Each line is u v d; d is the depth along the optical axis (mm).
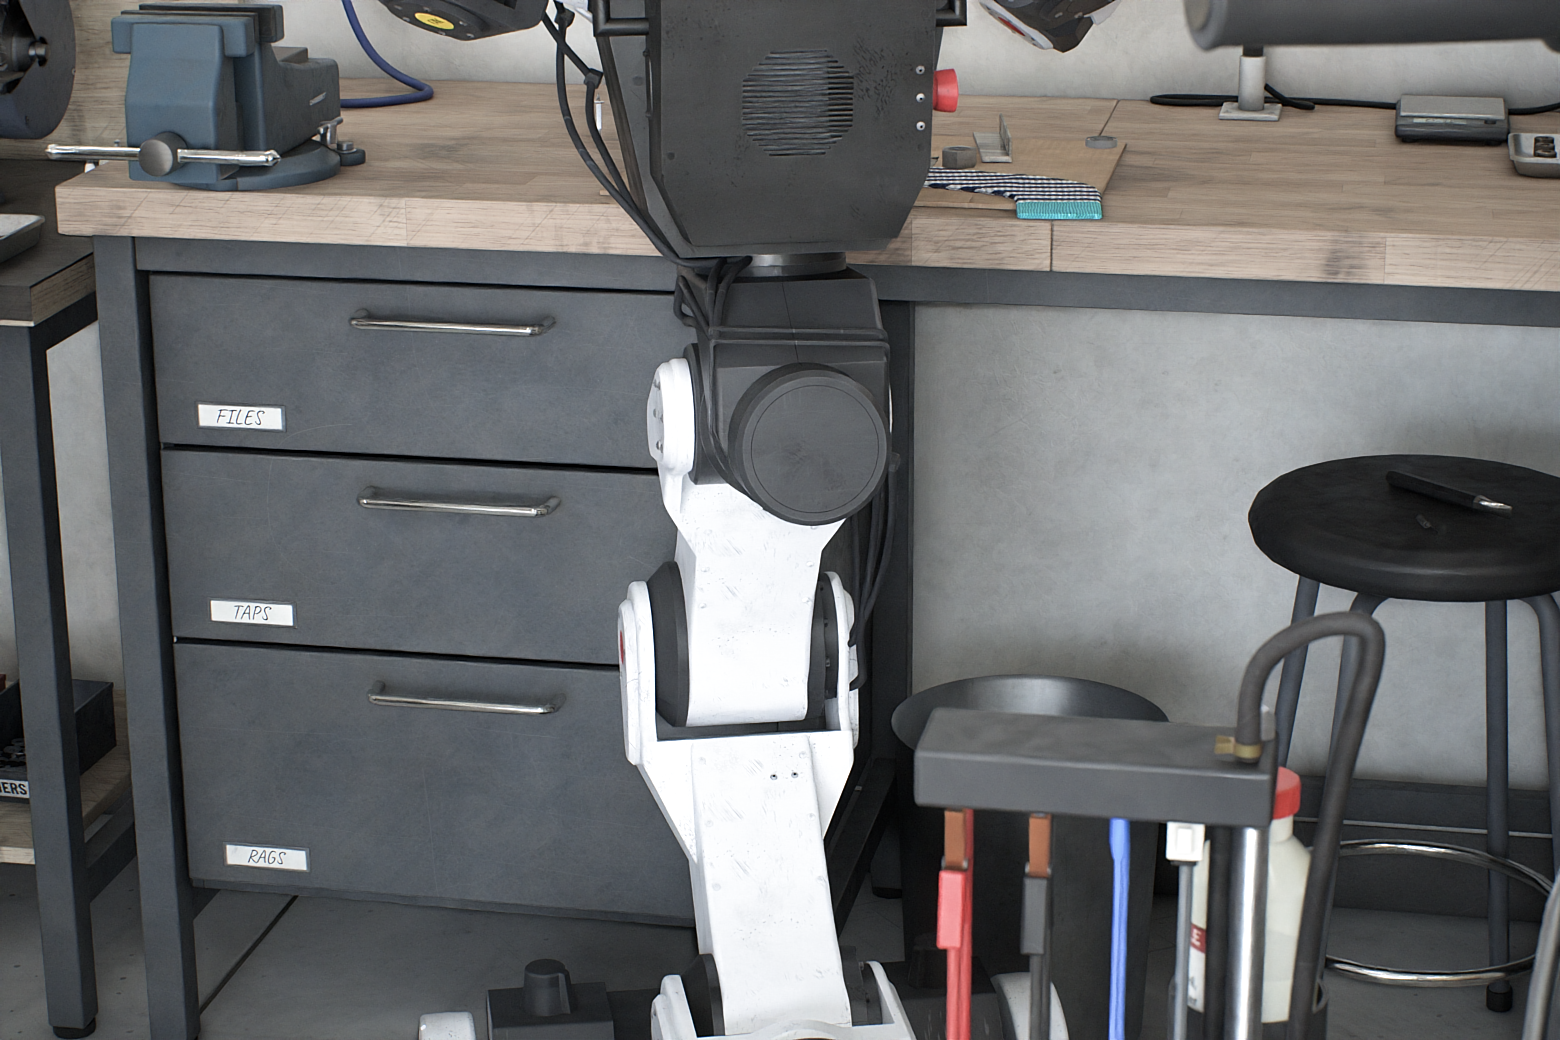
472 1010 3304
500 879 3093
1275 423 3387
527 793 3059
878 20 2246
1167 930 3480
